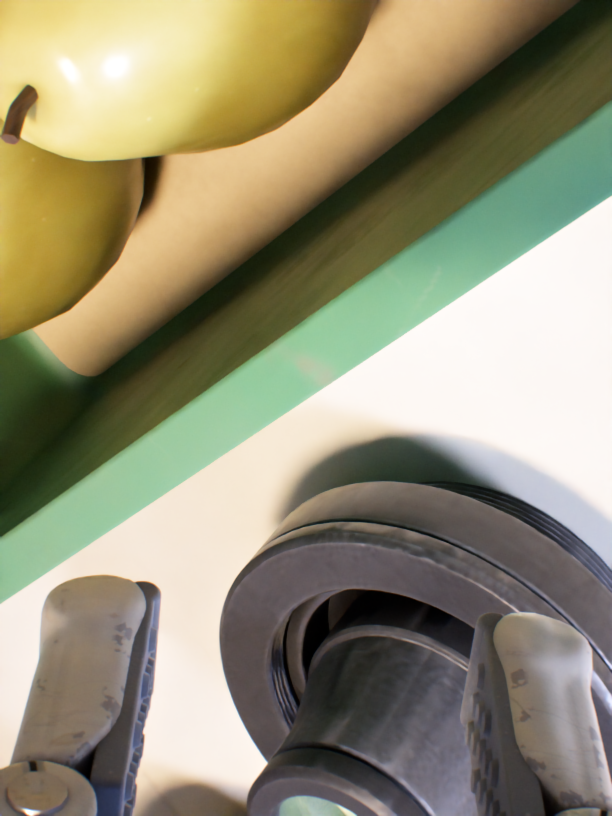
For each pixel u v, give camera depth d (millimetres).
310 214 457
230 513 538
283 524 488
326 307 332
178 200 475
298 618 495
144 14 352
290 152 450
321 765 445
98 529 393
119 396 482
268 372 346
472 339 463
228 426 358
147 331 505
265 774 454
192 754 608
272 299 403
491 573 446
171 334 498
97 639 232
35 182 426
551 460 472
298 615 494
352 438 500
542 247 439
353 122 436
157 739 612
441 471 491
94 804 209
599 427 459
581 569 456
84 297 509
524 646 238
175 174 471
